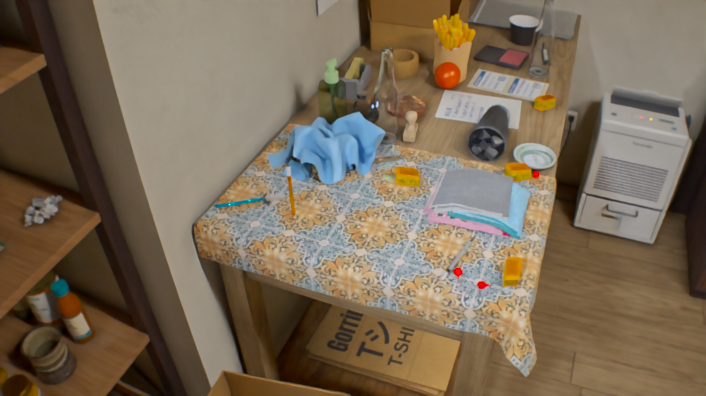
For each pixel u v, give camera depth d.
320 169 1.223
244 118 1.238
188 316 1.190
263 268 1.103
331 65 1.289
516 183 1.208
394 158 1.275
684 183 2.248
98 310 1.285
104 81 0.849
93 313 1.277
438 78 1.522
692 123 2.126
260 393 1.174
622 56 2.095
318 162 1.225
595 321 1.910
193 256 1.163
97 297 1.319
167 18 0.923
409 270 1.016
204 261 1.208
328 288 1.058
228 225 1.123
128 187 0.987
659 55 2.031
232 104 1.180
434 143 1.338
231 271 1.225
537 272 1.008
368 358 1.571
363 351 1.591
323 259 1.043
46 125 0.986
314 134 1.236
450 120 1.418
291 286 1.196
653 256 2.147
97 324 1.251
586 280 2.066
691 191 2.254
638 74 2.109
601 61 2.142
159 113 0.963
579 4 2.048
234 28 1.120
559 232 2.280
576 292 2.021
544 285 2.056
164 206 1.035
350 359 1.570
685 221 2.283
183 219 1.102
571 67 1.653
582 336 1.862
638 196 2.084
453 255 1.043
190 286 1.175
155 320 1.242
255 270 1.117
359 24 1.754
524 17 1.797
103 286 1.268
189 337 1.233
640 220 2.141
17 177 1.105
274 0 1.240
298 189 1.210
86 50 0.824
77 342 1.200
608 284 2.044
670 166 1.959
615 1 1.985
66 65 0.863
